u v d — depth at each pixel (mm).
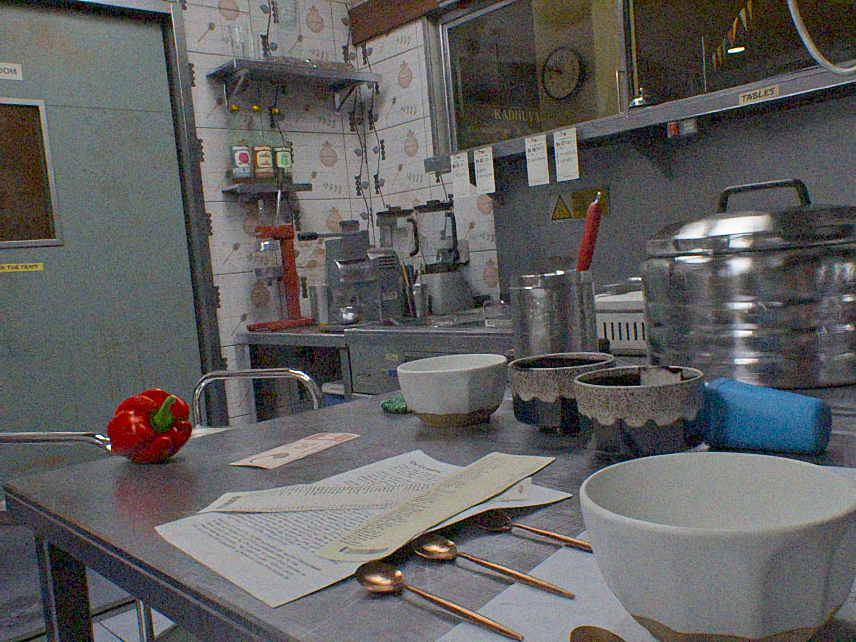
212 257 2988
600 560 431
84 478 896
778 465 471
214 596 537
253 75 3024
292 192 3100
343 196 3381
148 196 2886
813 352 1010
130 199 2843
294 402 3221
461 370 950
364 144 3454
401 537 592
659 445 714
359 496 722
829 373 1009
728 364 1048
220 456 940
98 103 2773
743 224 1043
